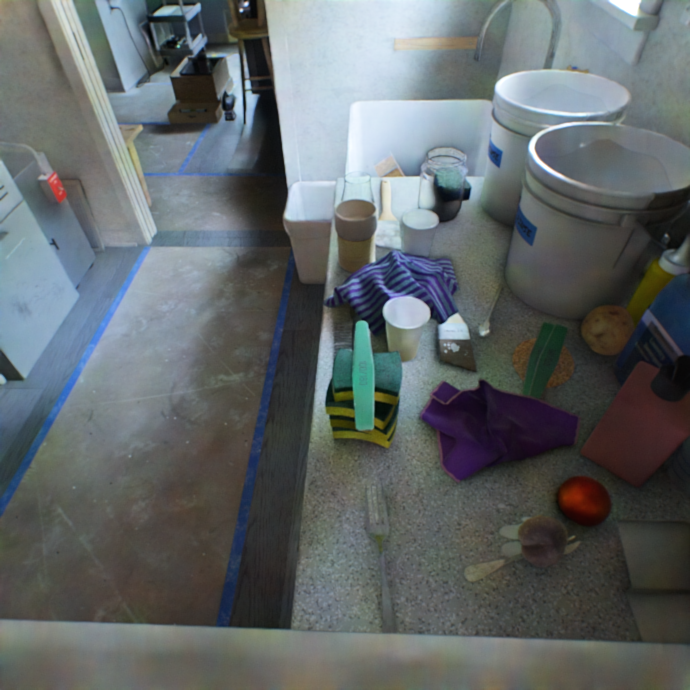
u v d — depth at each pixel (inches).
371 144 67.43
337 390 22.48
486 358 29.15
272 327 83.36
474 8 69.51
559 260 28.68
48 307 81.25
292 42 73.57
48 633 4.59
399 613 19.49
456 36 72.18
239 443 66.98
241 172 125.00
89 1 151.36
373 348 29.98
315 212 93.01
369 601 19.83
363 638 4.53
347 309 32.62
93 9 152.91
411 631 19.03
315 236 81.97
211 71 151.04
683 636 18.63
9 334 72.39
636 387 20.99
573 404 26.58
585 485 21.07
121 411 71.42
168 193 118.05
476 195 42.96
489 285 34.03
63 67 77.39
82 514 60.25
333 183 88.84
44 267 80.14
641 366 21.93
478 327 30.71
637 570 19.56
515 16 67.34
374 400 23.17
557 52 52.33
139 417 70.56
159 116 153.94
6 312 71.74
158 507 60.65
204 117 147.61
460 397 26.62
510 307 32.34
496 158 37.05
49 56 76.27
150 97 166.60
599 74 42.82
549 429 25.31
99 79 82.60
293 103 80.21
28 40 74.69
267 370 76.39
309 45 73.79
